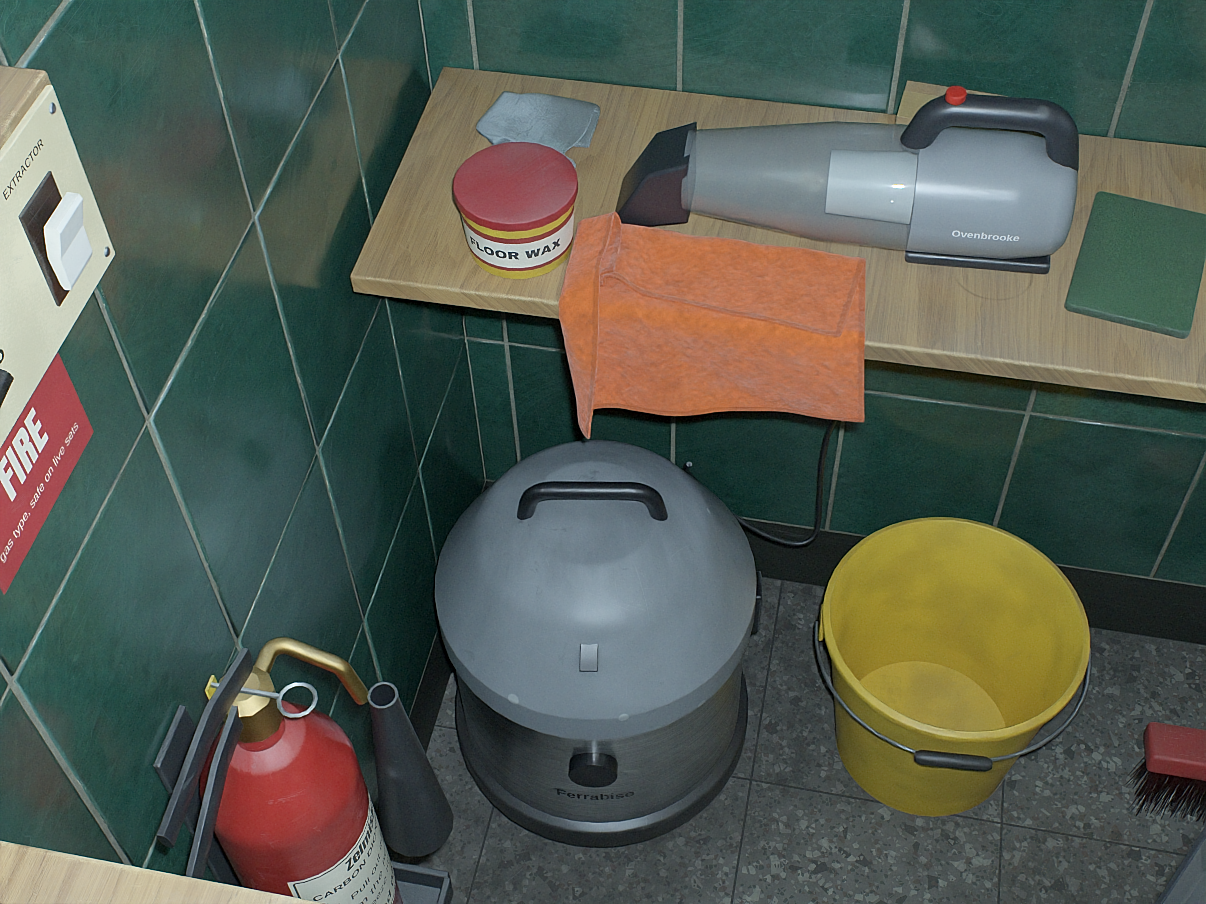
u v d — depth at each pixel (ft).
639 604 4.825
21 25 2.519
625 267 4.105
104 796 3.245
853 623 5.916
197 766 3.024
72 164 2.466
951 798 5.713
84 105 2.756
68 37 2.670
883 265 4.163
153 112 3.022
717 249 4.183
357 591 4.862
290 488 4.108
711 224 4.287
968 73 4.426
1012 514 5.933
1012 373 3.956
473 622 5.003
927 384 5.466
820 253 4.157
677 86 4.682
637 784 5.366
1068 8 4.200
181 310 3.278
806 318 4.018
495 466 6.379
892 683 6.226
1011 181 3.898
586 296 4.079
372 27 4.237
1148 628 6.324
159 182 3.091
